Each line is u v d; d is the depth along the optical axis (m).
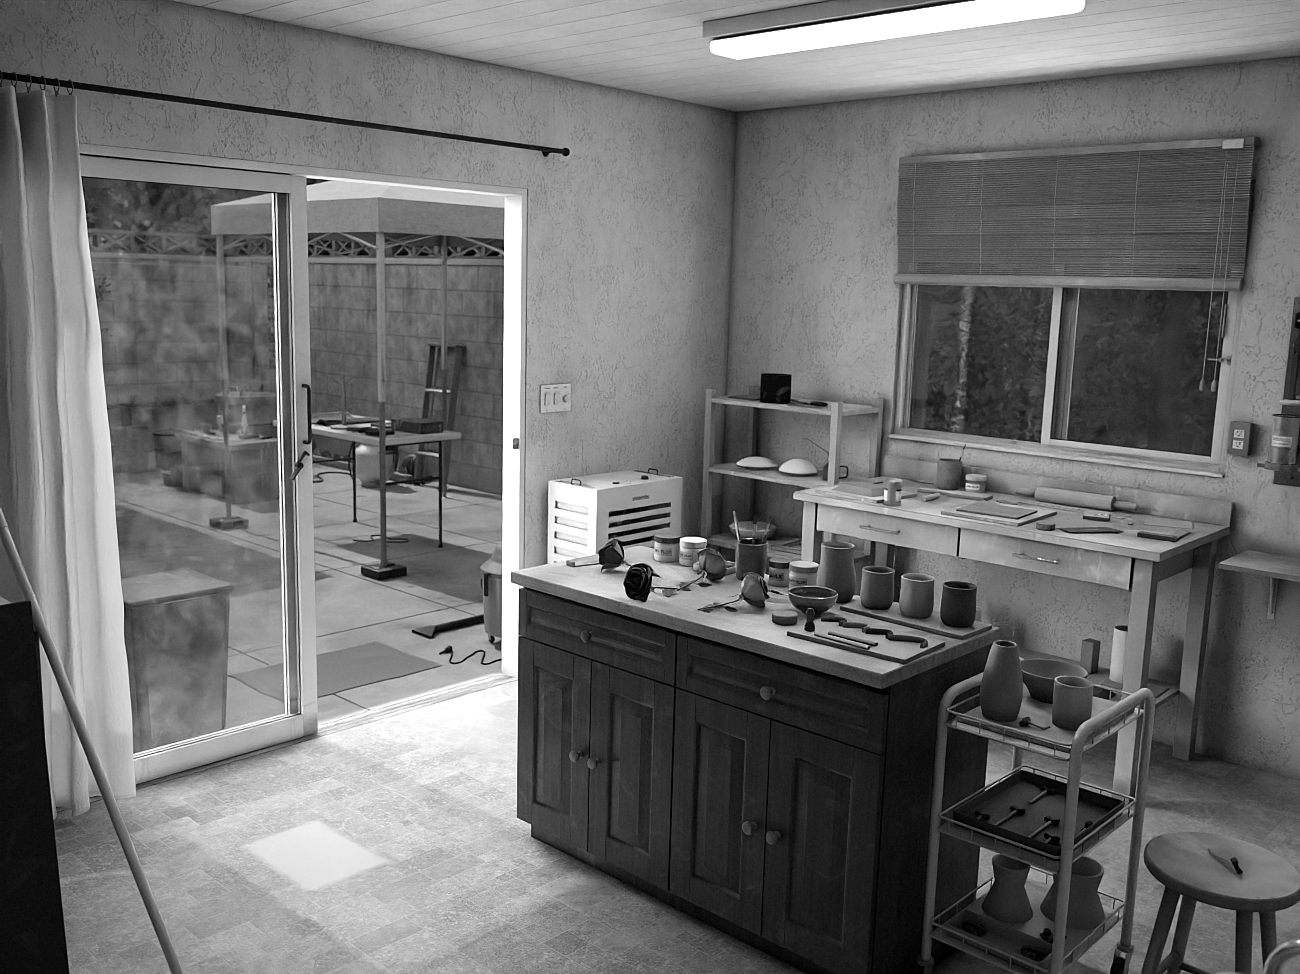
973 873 3.113
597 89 4.989
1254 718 4.343
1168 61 4.168
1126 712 2.834
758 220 5.634
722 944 3.095
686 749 3.093
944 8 3.193
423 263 9.862
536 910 3.238
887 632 2.883
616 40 4.070
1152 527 4.246
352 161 4.194
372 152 4.248
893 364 5.217
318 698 4.820
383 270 6.552
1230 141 4.125
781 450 5.683
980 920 2.888
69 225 3.442
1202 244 4.260
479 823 3.747
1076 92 4.546
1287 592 4.223
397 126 4.210
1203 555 4.298
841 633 2.889
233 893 3.283
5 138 3.289
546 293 4.935
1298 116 4.042
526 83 4.711
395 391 10.339
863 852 2.742
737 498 5.900
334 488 9.617
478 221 6.956
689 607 3.131
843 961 2.815
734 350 5.815
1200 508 4.358
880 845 2.732
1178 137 4.312
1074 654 4.788
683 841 3.136
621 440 5.380
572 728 3.393
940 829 2.803
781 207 5.536
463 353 9.643
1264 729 4.324
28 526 3.436
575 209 4.989
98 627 3.660
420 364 10.052
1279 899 2.479
